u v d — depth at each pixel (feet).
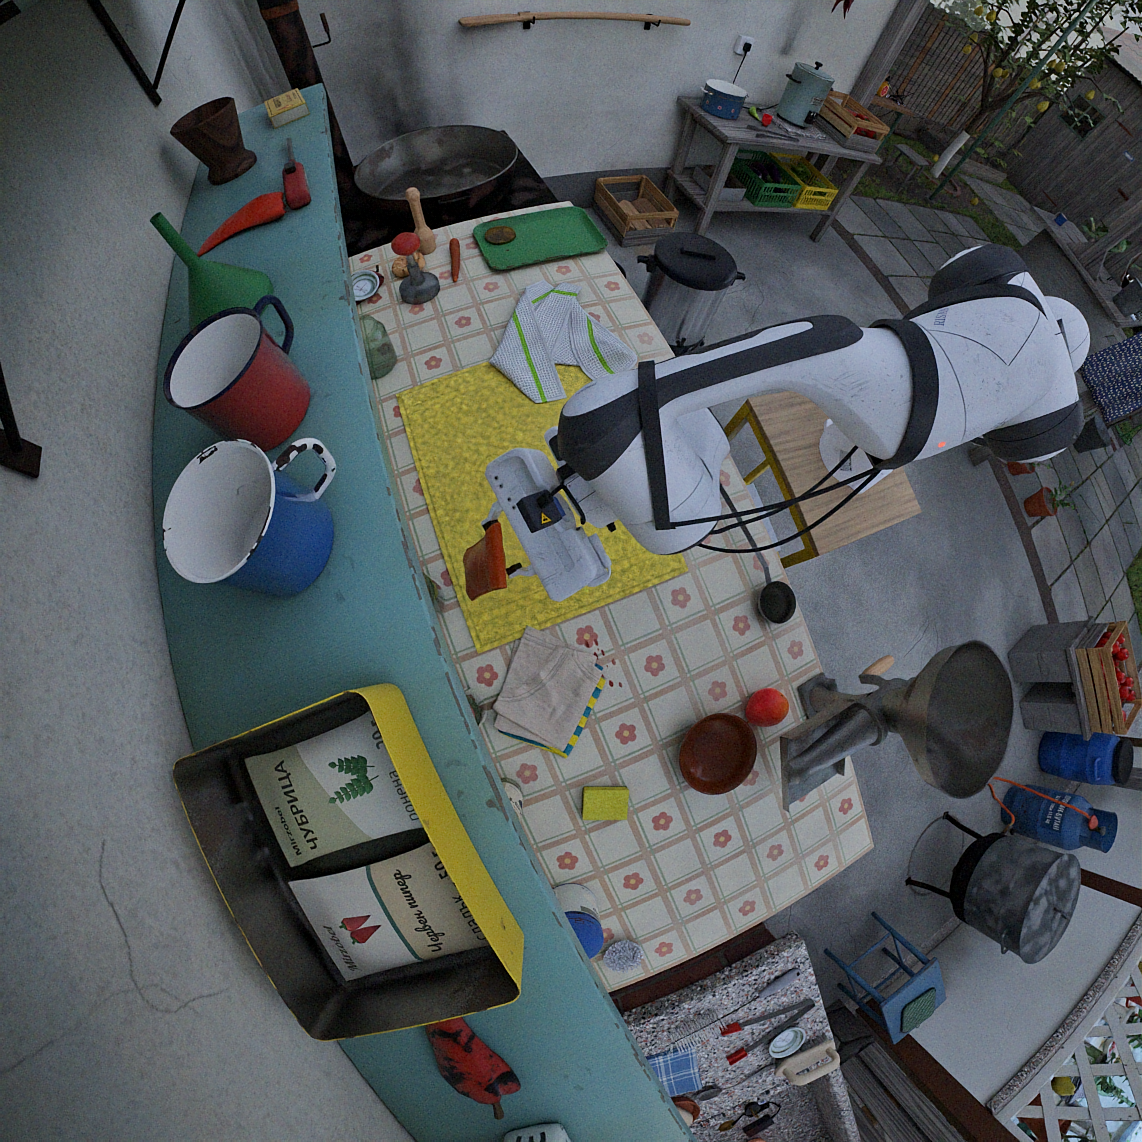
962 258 0.733
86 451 0.620
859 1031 3.437
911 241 7.432
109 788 0.483
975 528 5.789
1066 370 0.658
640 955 2.026
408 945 0.667
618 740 2.278
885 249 7.119
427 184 3.912
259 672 0.792
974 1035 2.637
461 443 2.503
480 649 2.296
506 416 2.559
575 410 0.990
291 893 0.691
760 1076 1.783
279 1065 0.459
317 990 0.580
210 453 0.618
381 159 3.589
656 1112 0.637
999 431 0.865
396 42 2.615
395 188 3.874
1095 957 2.375
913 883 4.451
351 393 0.928
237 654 0.793
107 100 0.520
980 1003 2.992
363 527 0.871
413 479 2.452
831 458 2.526
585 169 5.445
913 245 7.385
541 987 0.711
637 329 2.791
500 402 2.575
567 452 1.038
